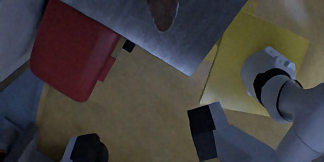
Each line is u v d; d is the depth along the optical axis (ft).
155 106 5.327
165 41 1.509
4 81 2.285
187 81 4.978
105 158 0.317
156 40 1.506
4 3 1.466
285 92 1.397
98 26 2.224
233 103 2.314
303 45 1.945
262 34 1.917
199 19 1.426
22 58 2.629
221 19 1.420
